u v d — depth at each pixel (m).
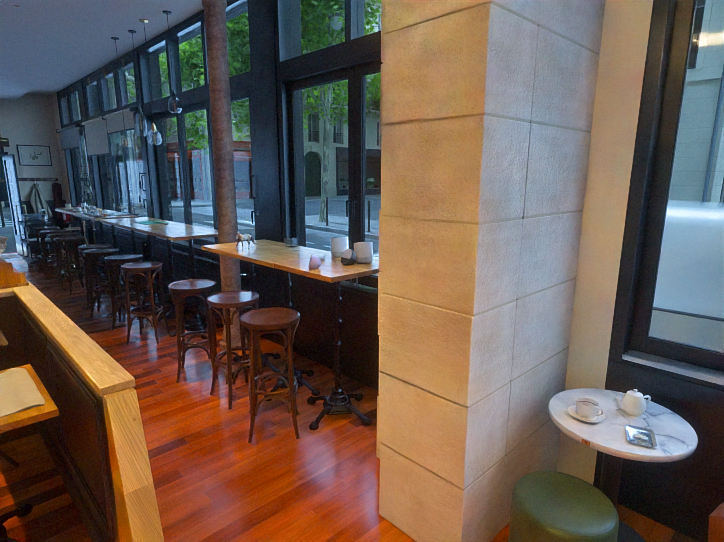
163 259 6.514
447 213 1.789
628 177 2.203
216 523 2.310
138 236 7.415
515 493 1.902
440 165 1.781
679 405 2.186
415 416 2.072
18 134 9.948
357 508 2.414
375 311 3.618
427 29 1.732
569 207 2.245
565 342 2.479
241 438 3.053
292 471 2.714
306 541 2.197
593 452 2.517
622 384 2.357
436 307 1.903
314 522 2.317
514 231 1.898
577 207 2.313
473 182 1.686
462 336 1.815
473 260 1.738
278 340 4.742
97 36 5.262
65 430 2.415
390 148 1.954
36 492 2.538
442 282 1.859
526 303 2.078
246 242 4.135
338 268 2.983
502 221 1.821
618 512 2.396
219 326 5.250
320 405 3.493
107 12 4.486
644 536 2.239
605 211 2.298
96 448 1.906
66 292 6.845
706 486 2.154
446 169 1.763
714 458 2.115
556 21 1.871
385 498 2.313
